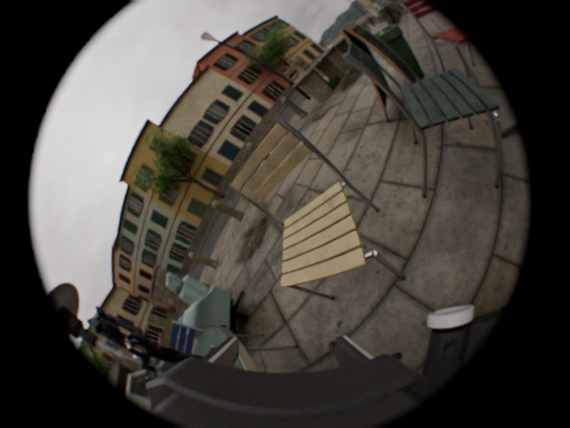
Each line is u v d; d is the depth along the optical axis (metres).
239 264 2.188
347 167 1.228
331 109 2.196
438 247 0.390
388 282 0.530
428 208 0.507
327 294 0.785
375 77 0.250
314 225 0.595
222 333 0.221
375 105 1.209
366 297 0.580
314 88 2.628
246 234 2.589
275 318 0.989
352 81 2.036
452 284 0.253
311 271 0.479
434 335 0.147
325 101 2.707
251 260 1.908
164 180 7.903
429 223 0.477
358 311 0.564
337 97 2.250
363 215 0.875
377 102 1.195
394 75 1.046
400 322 0.359
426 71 0.596
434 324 0.178
